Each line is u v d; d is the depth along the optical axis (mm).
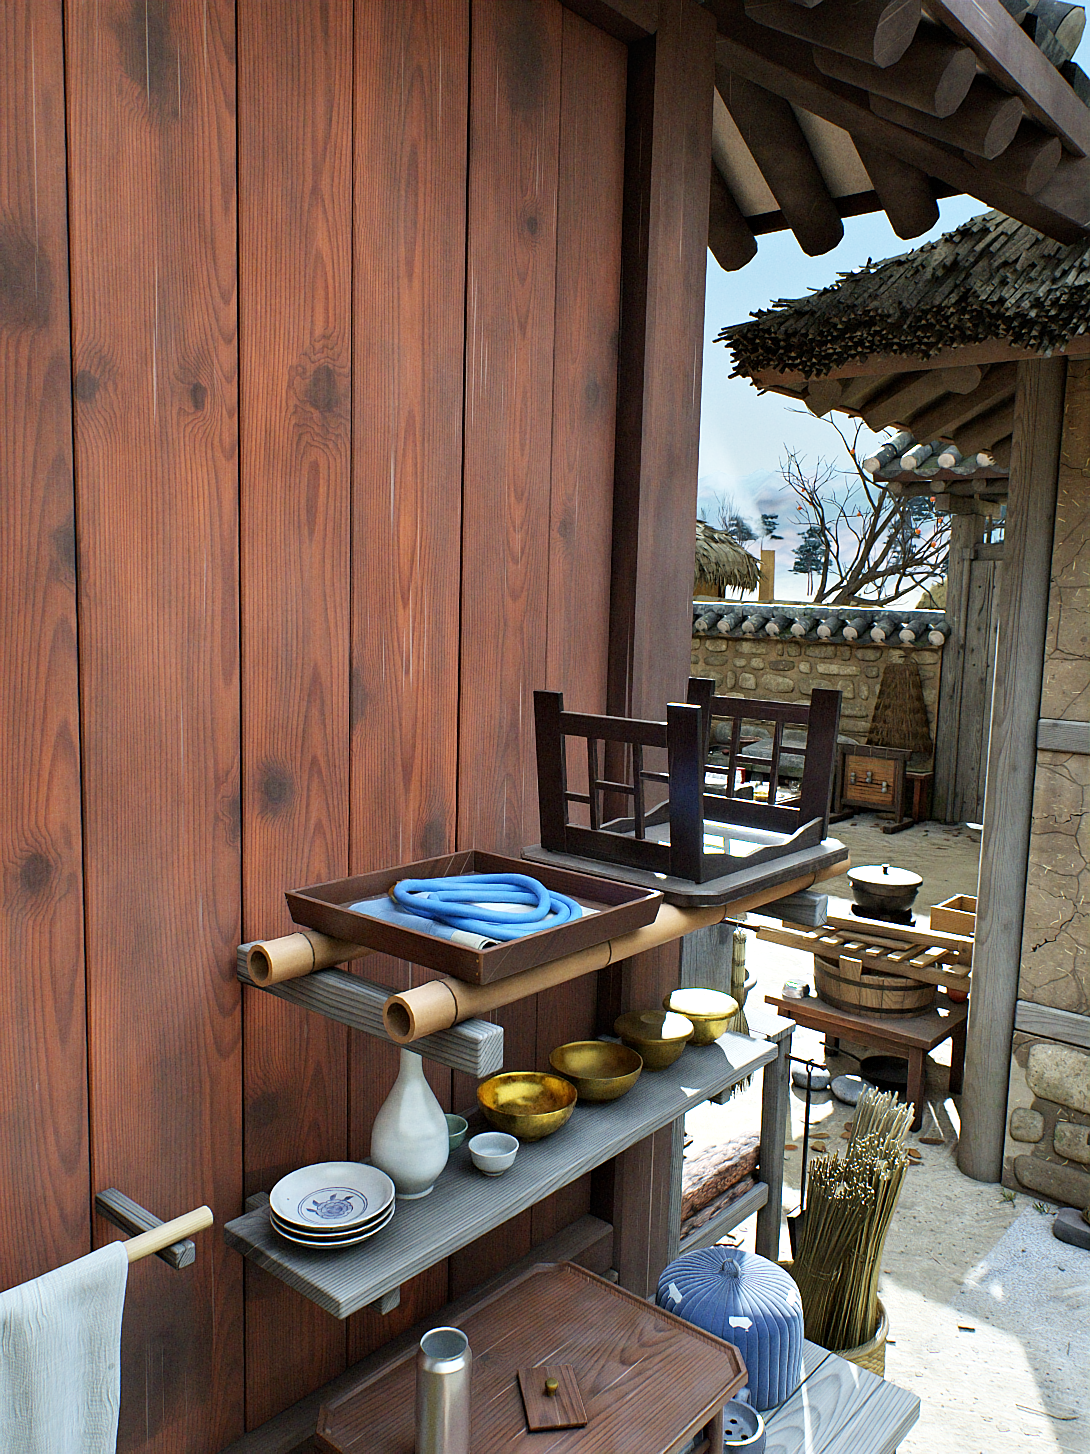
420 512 1679
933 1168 3579
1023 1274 3030
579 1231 2126
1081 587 3217
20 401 1221
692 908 1565
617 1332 1637
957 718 8885
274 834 1533
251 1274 1576
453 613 1752
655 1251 2262
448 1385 1324
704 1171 2591
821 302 3231
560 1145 1651
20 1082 1295
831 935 4295
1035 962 3378
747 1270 1977
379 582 1632
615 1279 2143
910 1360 2678
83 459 1282
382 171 1564
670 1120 1783
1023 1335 2780
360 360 1567
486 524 1783
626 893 1480
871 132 2701
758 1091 4097
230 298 1404
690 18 1955
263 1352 1606
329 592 1563
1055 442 3239
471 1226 1442
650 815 1942
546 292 1836
